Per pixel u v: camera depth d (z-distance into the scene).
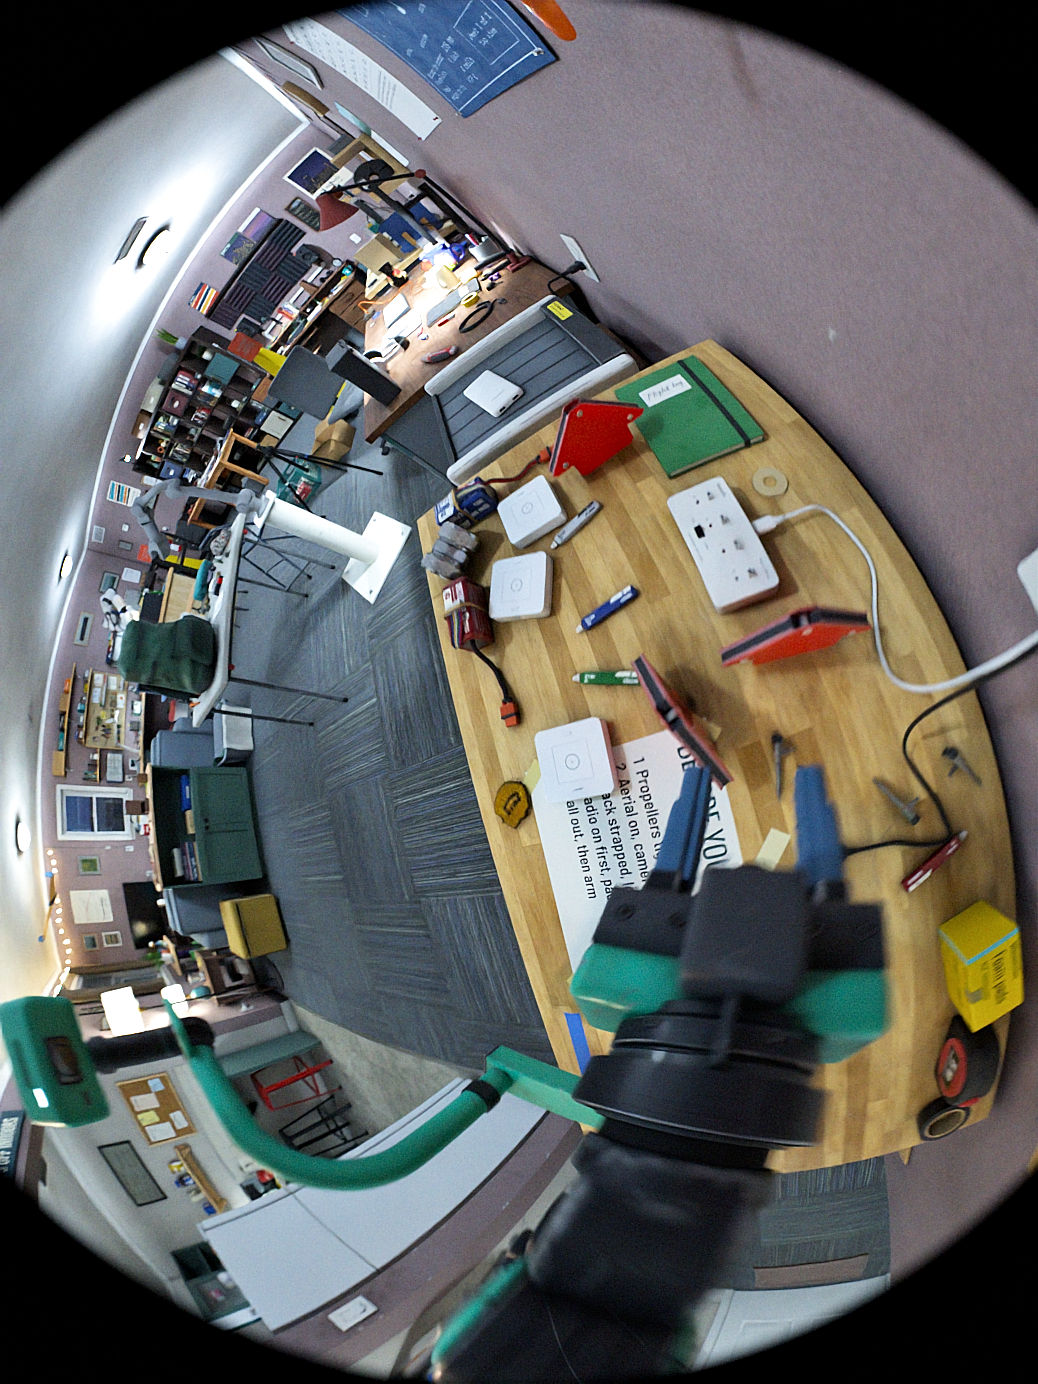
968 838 0.149
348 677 2.014
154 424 2.806
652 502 0.326
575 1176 0.663
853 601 0.226
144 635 1.155
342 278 2.359
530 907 0.342
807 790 0.112
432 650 1.674
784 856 0.234
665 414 0.315
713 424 0.287
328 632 2.206
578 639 0.353
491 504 0.415
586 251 0.399
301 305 2.473
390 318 1.049
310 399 1.742
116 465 3.069
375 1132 1.620
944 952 0.133
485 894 1.375
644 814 0.300
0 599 1.170
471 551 0.412
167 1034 0.147
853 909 0.063
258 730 2.704
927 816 0.174
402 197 1.711
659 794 0.296
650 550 0.324
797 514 0.244
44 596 2.282
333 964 1.907
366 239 2.083
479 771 0.394
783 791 0.243
